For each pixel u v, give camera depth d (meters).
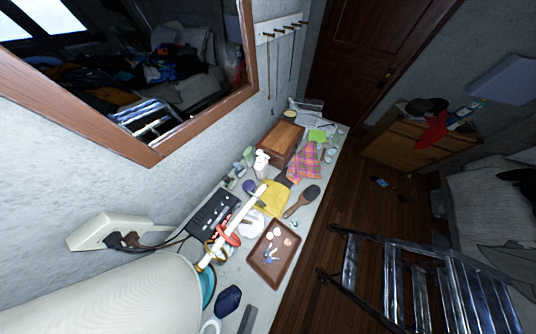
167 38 0.223
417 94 1.257
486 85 0.931
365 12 1.022
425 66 1.103
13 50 0.131
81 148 0.205
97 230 0.248
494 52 0.895
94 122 0.191
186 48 0.252
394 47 1.021
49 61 0.148
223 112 0.400
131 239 0.293
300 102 2.030
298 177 0.564
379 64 1.134
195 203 0.527
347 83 1.420
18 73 0.133
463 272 0.483
